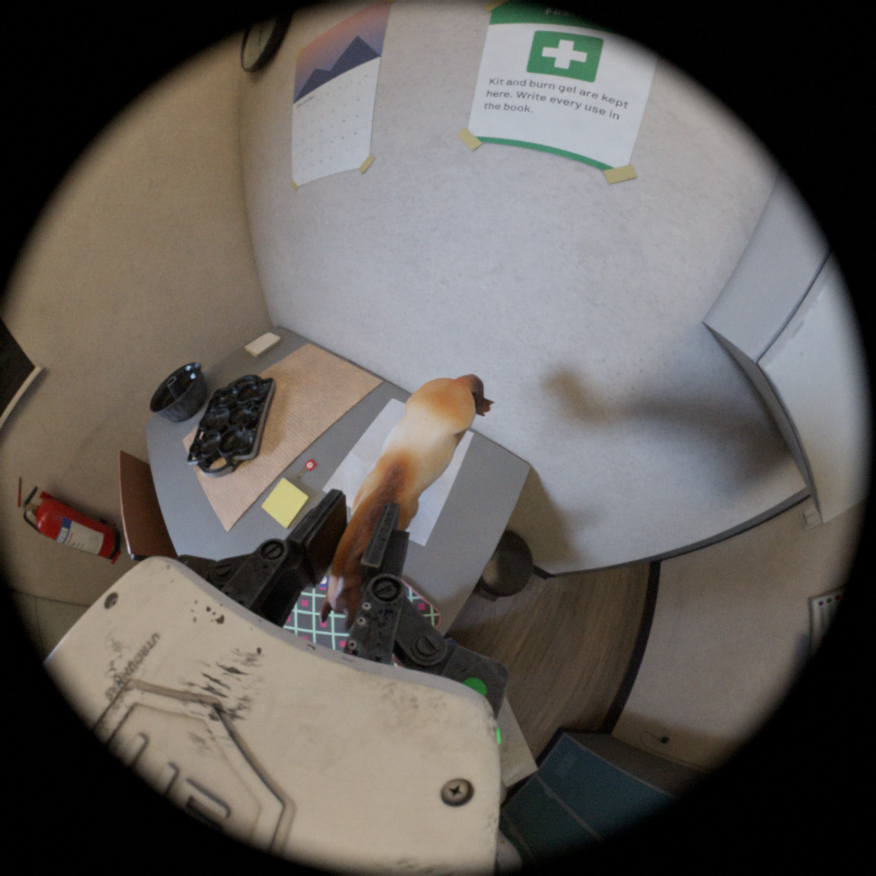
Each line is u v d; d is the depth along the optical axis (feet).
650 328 0.567
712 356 0.396
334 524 0.291
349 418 1.626
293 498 1.180
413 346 1.493
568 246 0.578
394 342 1.565
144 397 1.232
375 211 0.850
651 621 2.056
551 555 2.411
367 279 1.263
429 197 0.687
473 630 2.538
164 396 1.253
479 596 2.885
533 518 2.076
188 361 1.656
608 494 1.277
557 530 1.963
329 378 1.846
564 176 0.358
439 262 0.953
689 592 1.636
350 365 1.980
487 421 1.583
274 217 1.118
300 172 0.708
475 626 2.579
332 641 0.761
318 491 1.265
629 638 2.124
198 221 0.790
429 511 1.294
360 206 0.851
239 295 1.842
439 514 1.291
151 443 1.128
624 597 2.726
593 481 1.305
